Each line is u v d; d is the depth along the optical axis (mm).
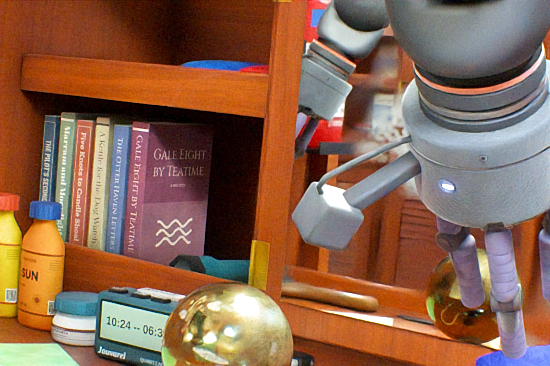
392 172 587
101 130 1338
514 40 523
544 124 555
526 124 556
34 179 1413
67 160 1372
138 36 1524
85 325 1217
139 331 1145
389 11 547
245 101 1177
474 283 677
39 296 1266
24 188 1402
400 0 540
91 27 1456
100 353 1173
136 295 1155
